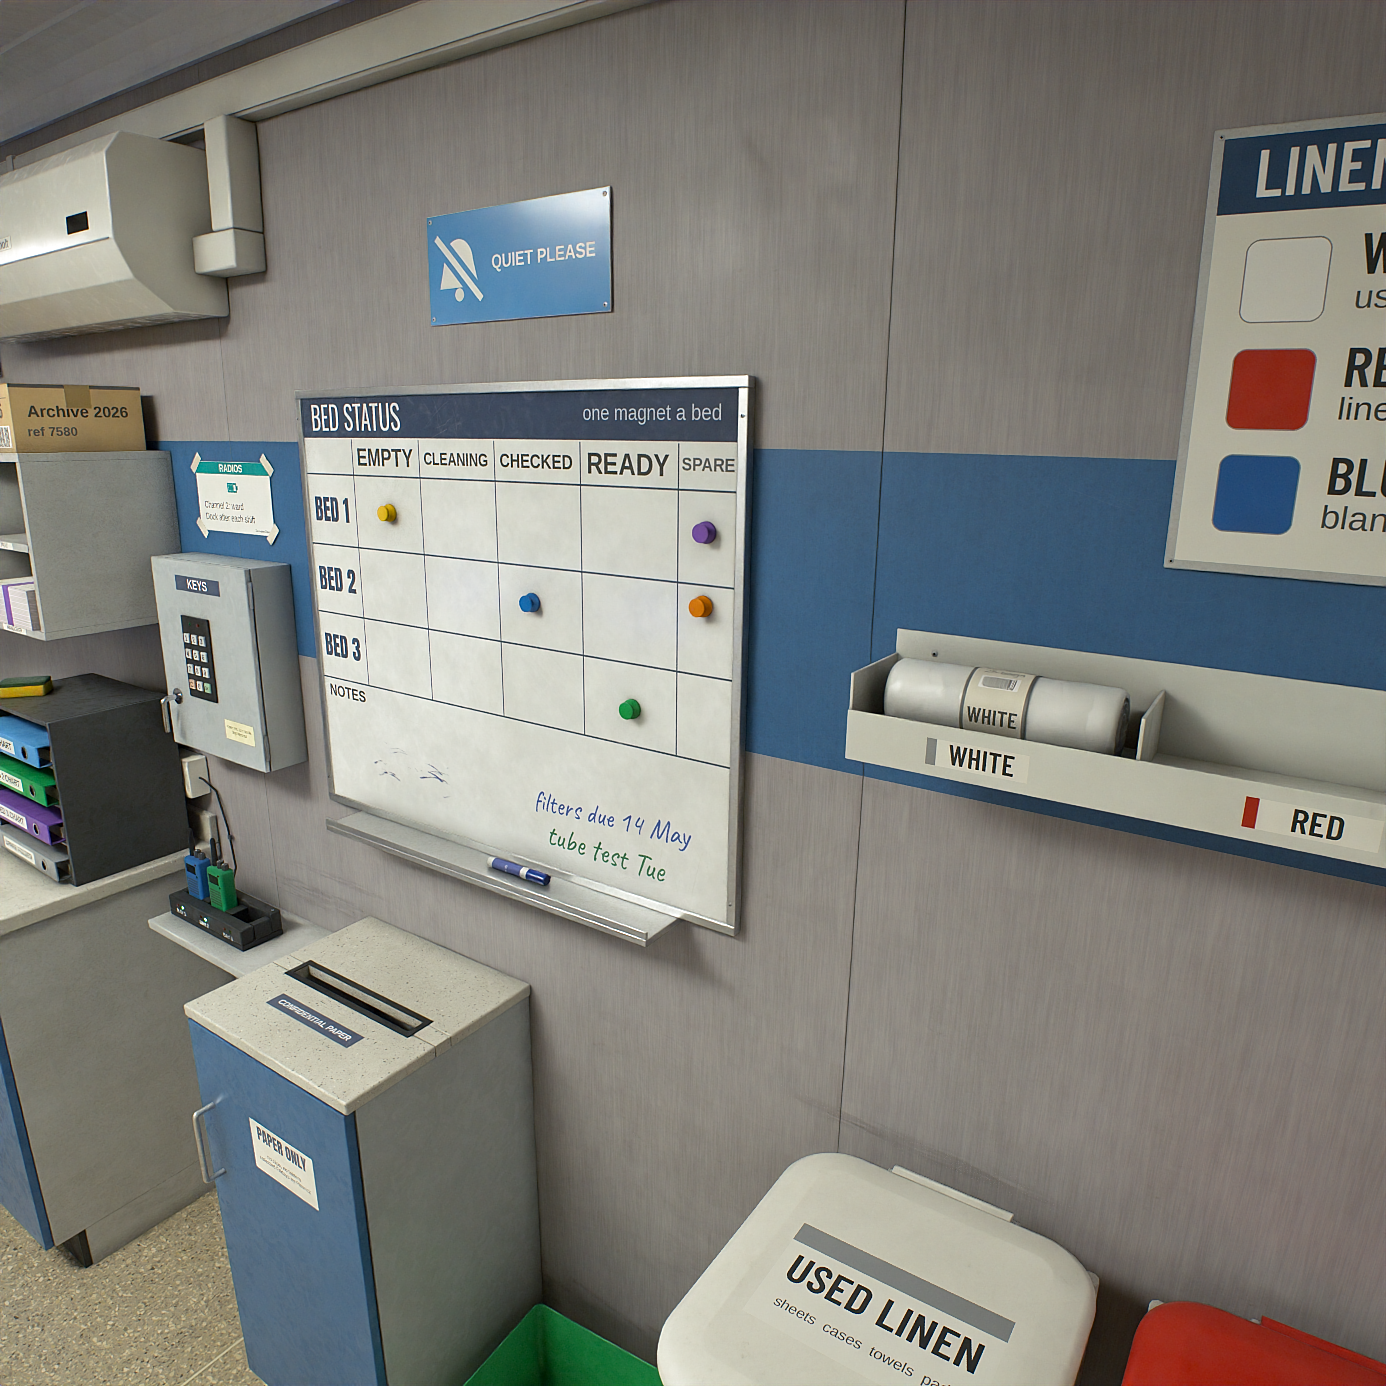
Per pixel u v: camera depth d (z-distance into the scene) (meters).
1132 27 0.902
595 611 1.413
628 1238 1.702
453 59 1.360
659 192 1.226
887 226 1.076
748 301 1.191
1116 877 1.088
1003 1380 0.953
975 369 1.057
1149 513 0.990
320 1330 1.593
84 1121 2.037
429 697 1.661
